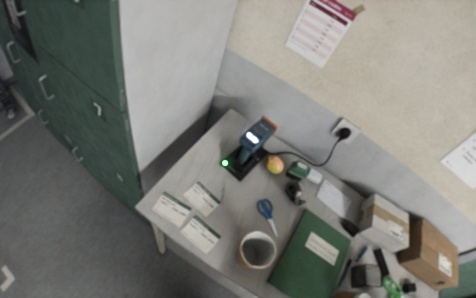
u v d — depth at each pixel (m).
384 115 0.680
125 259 1.237
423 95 0.566
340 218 0.826
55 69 0.615
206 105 1.016
